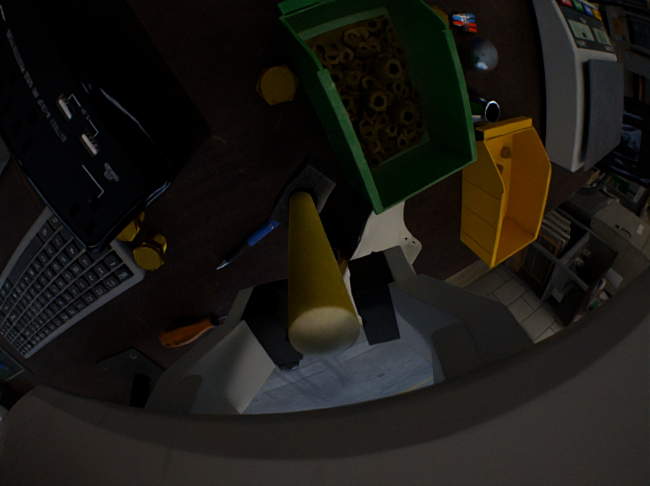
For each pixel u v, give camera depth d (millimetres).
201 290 292
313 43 177
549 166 238
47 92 52
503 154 287
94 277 213
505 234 338
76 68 54
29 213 165
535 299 1709
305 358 2023
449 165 210
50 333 226
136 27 110
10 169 129
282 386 2219
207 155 213
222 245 267
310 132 227
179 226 241
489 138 234
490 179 248
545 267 1643
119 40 80
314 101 196
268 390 2207
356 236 309
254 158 227
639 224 972
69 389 337
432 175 210
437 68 171
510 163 307
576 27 134
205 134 175
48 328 223
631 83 1290
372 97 180
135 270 231
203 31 150
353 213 290
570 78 182
